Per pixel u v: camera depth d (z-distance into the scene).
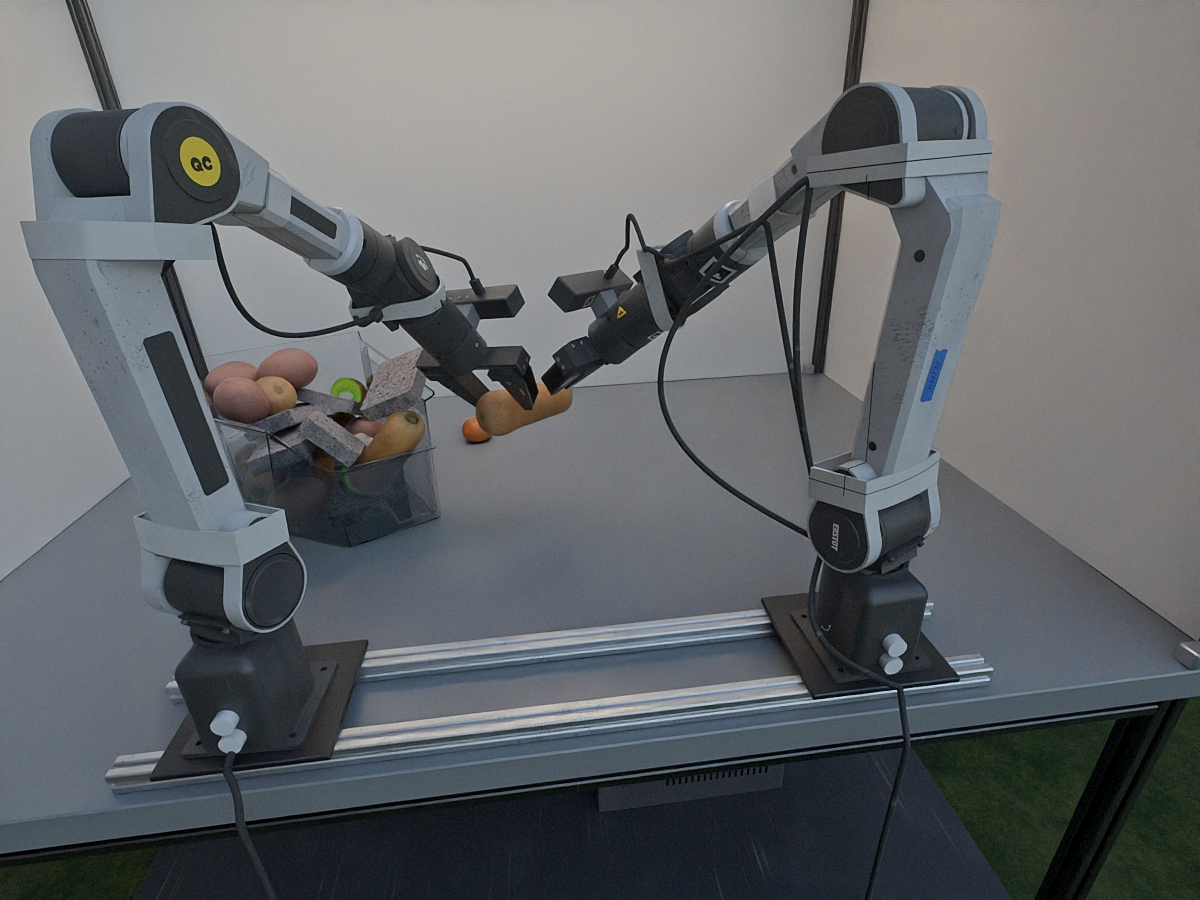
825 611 0.547
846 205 1.172
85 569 0.748
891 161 0.379
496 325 1.217
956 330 0.425
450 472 0.954
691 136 1.115
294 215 0.467
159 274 0.370
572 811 0.989
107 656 0.612
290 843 0.955
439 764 0.491
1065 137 0.685
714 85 1.084
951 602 0.648
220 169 0.379
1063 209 0.695
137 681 0.581
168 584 0.446
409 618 0.650
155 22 0.953
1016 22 0.739
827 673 0.530
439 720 0.505
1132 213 0.616
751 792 1.009
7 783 0.487
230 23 0.965
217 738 0.466
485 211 1.126
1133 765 0.623
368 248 0.538
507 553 0.753
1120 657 0.572
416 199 1.103
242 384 0.772
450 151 1.078
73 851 0.493
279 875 0.912
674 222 1.175
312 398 0.912
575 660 0.589
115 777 0.468
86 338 0.362
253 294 1.138
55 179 0.364
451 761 0.494
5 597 0.703
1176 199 0.573
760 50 1.070
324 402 0.891
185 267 1.105
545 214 1.141
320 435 0.704
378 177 1.081
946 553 0.727
